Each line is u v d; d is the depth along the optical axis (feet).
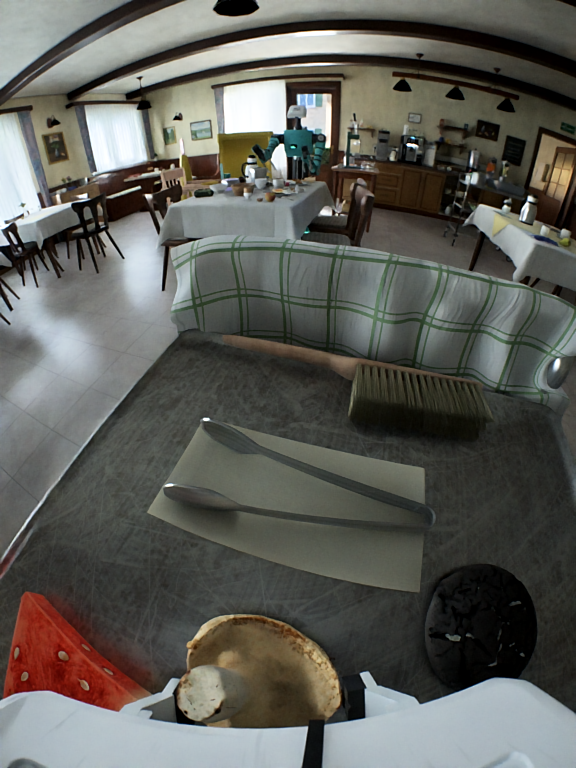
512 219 5.166
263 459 0.729
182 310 1.077
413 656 0.361
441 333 0.850
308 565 0.522
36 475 3.518
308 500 0.638
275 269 0.953
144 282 8.131
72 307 7.394
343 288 0.918
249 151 11.534
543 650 0.280
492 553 0.482
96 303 7.407
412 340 0.931
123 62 8.560
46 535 0.569
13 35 3.576
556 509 0.511
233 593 0.498
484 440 0.717
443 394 0.730
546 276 3.967
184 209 5.185
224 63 11.156
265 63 11.037
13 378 5.204
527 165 10.569
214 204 4.942
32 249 8.339
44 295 8.354
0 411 4.482
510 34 3.817
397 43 7.206
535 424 0.727
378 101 12.042
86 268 9.766
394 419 0.780
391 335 0.911
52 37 4.580
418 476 0.653
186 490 0.569
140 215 16.317
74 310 7.239
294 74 12.417
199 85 14.312
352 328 1.010
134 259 9.817
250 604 0.480
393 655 0.371
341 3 4.848
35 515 0.582
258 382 0.958
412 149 12.166
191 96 15.003
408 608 0.437
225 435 0.753
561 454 0.624
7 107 8.026
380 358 0.980
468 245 10.494
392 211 14.597
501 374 0.804
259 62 11.068
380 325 0.913
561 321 0.633
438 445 0.728
